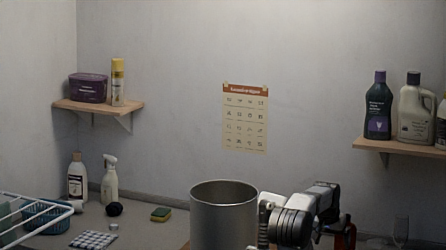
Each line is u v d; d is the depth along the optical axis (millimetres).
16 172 3378
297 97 3219
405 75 2988
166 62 3508
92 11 3675
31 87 3447
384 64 3025
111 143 3699
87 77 3574
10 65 3311
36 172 3506
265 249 2118
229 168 3406
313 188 2155
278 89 3257
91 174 3775
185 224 3344
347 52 3096
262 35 3269
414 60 2964
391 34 3000
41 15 3485
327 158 3179
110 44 3644
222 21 3353
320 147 3190
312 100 3188
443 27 2897
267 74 3275
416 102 2846
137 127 3618
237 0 3309
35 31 3452
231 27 3335
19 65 3365
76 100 3587
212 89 3409
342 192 3160
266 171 3320
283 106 3254
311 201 1998
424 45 2940
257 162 3337
